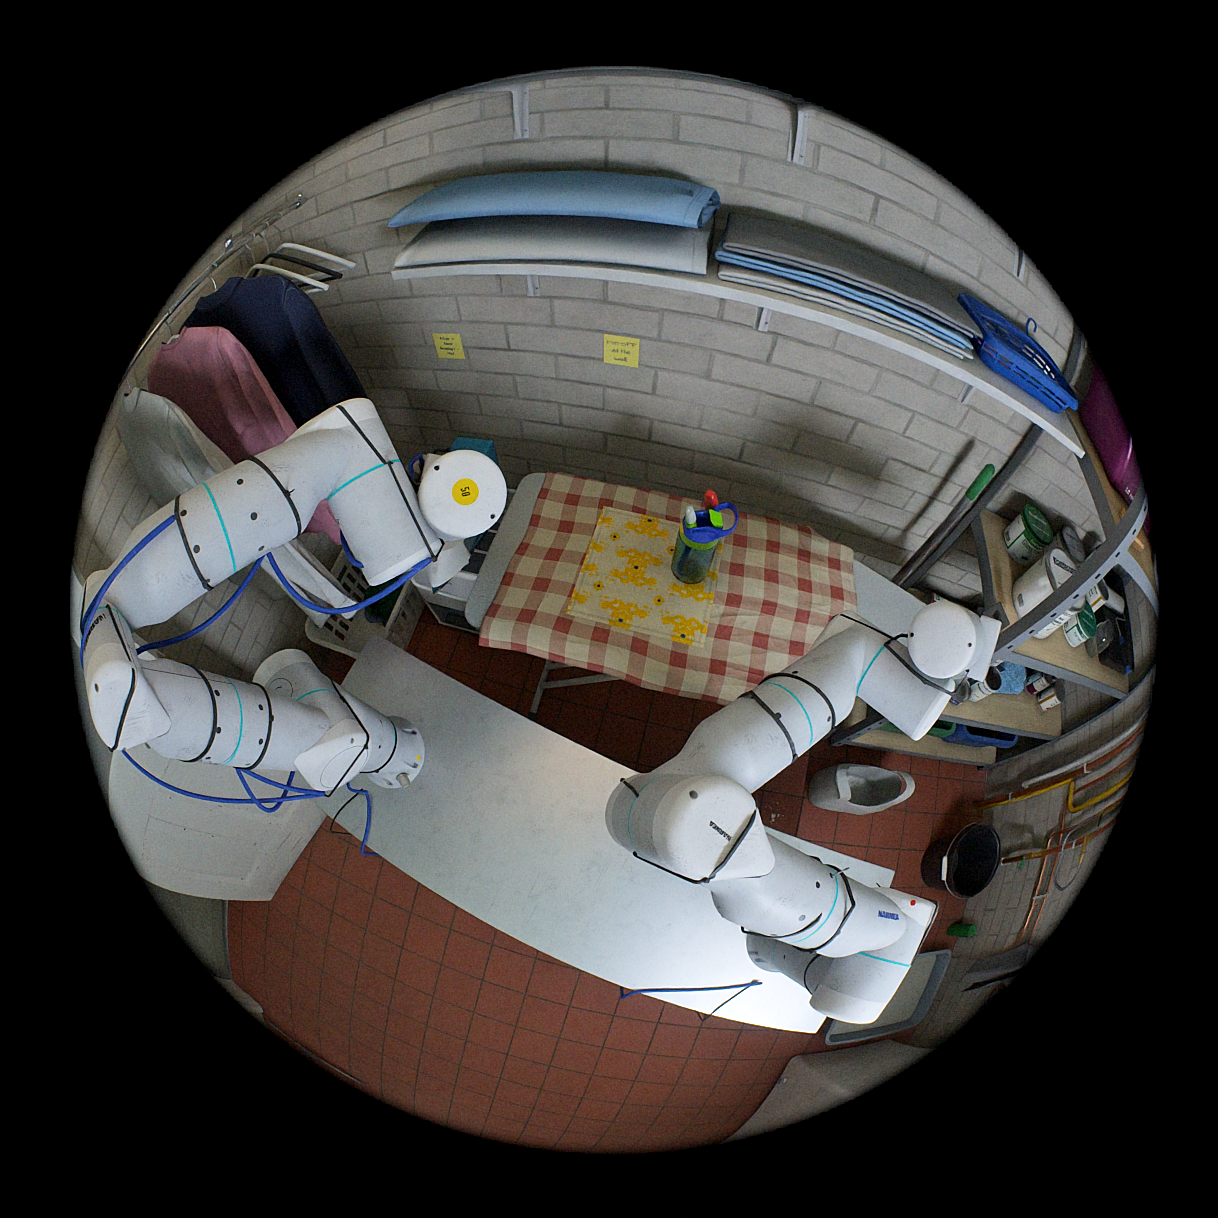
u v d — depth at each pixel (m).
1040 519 0.814
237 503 0.350
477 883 0.837
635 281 0.534
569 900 0.830
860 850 1.457
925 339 0.488
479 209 0.460
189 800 0.797
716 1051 1.123
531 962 1.295
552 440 1.233
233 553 0.359
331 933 1.268
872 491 1.076
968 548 1.113
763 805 1.547
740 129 0.421
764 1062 1.077
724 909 0.420
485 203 0.457
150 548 0.274
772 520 0.983
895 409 0.847
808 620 0.884
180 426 0.420
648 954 0.780
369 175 0.545
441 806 0.904
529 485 1.015
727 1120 0.898
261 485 0.371
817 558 0.946
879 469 1.007
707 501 0.783
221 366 0.496
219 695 0.380
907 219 0.465
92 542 0.511
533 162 0.555
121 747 0.218
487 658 1.772
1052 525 0.893
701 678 0.828
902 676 0.569
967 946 1.126
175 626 0.925
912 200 0.418
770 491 1.194
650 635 0.867
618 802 0.501
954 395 0.750
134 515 0.687
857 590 0.916
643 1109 0.977
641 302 0.812
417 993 1.200
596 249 0.506
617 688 1.732
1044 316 0.443
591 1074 1.078
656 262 0.503
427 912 1.353
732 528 0.753
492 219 0.532
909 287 0.460
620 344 0.916
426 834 0.876
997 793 1.423
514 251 0.516
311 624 1.553
